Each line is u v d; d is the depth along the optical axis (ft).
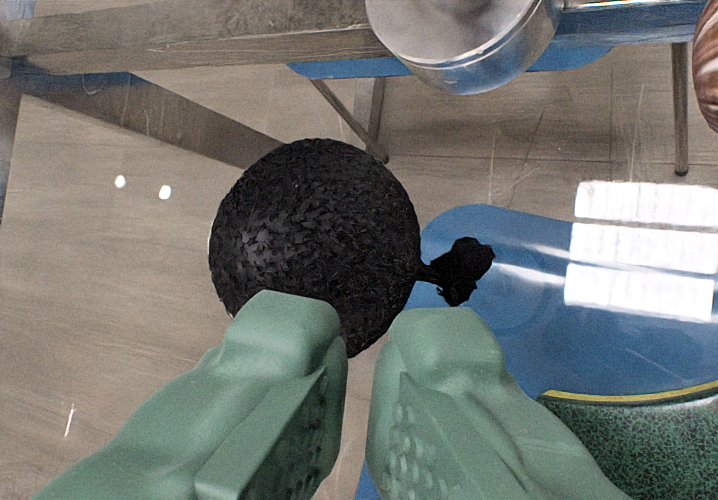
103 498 0.192
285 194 0.434
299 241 0.420
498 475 0.215
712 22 0.551
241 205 0.436
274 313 0.279
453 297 0.754
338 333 0.300
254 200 0.434
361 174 0.468
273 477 0.228
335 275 0.433
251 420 0.234
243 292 0.434
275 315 0.278
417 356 0.275
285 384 0.262
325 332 0.283
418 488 0.260
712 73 0.550
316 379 0.270
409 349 0.281
